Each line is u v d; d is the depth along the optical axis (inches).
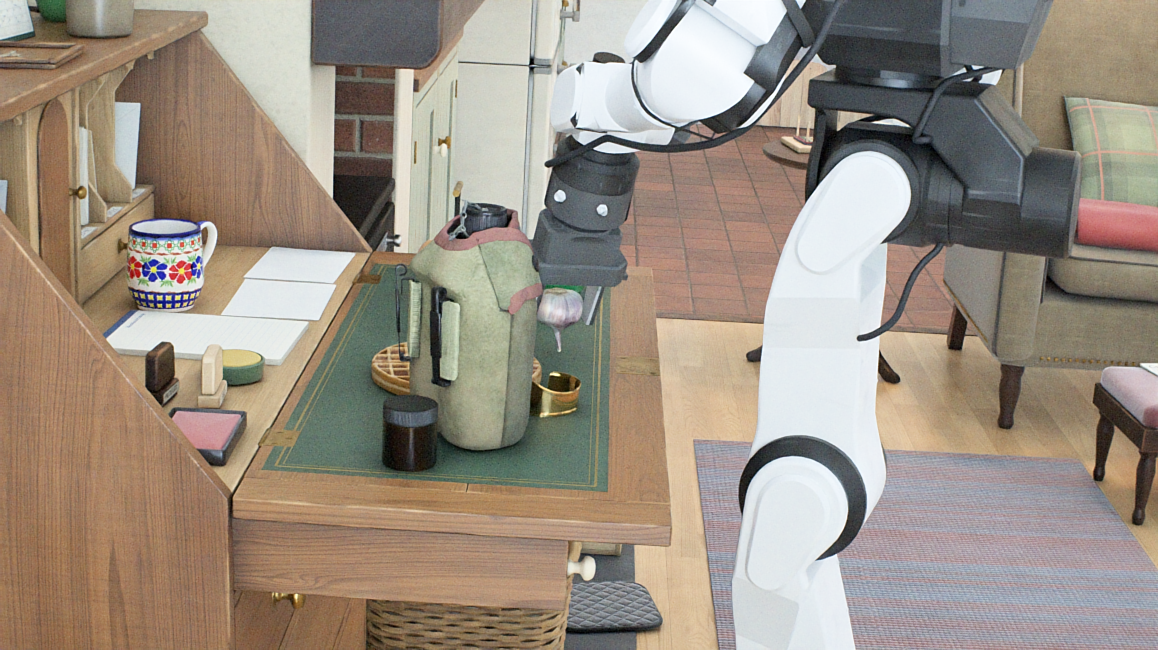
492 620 100.70
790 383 73.96
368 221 116.44
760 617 76.32
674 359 179.93
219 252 89.91
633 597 121.66
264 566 59.06
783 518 73.47
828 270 70.61
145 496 57.47
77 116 75.49
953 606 123.69
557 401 67.46
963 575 129.17
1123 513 143.63
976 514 141.39
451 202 189.09
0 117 58.38
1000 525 139.27
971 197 68.72
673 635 117.59
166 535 57.86
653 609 120.01
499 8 190.10
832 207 69.87
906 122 68.94
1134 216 159.14
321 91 96.79
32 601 58.68
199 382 69.17
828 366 73.17
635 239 232.09
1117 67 178.28
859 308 71.35
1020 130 70.13
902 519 139.58
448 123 182.99
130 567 58.22
